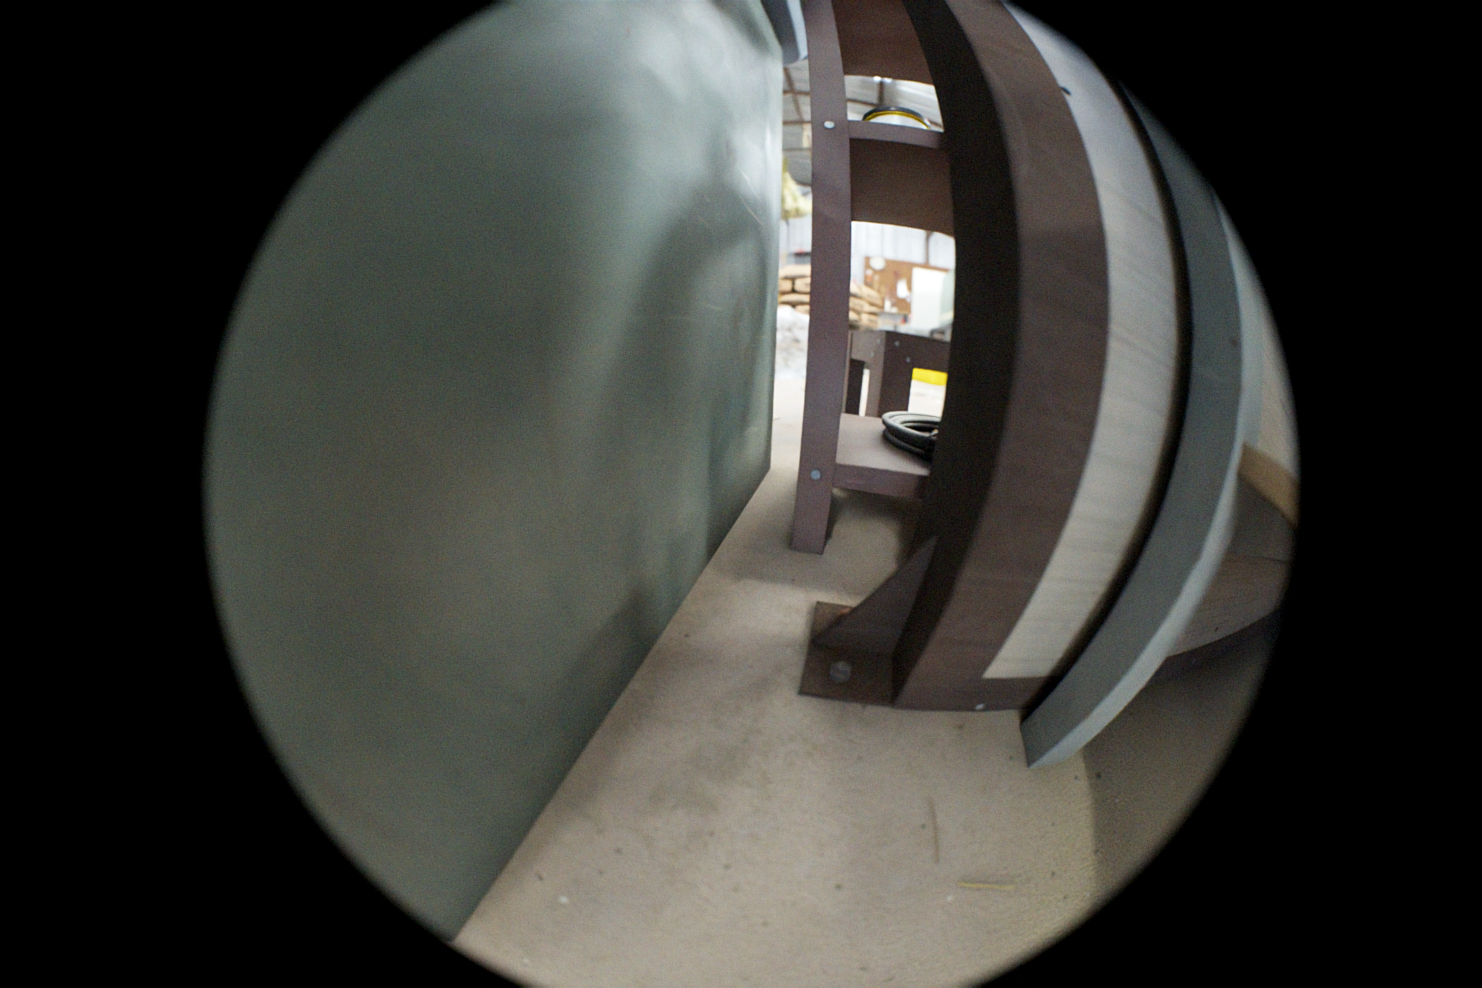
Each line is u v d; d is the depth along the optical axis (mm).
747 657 266
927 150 199
